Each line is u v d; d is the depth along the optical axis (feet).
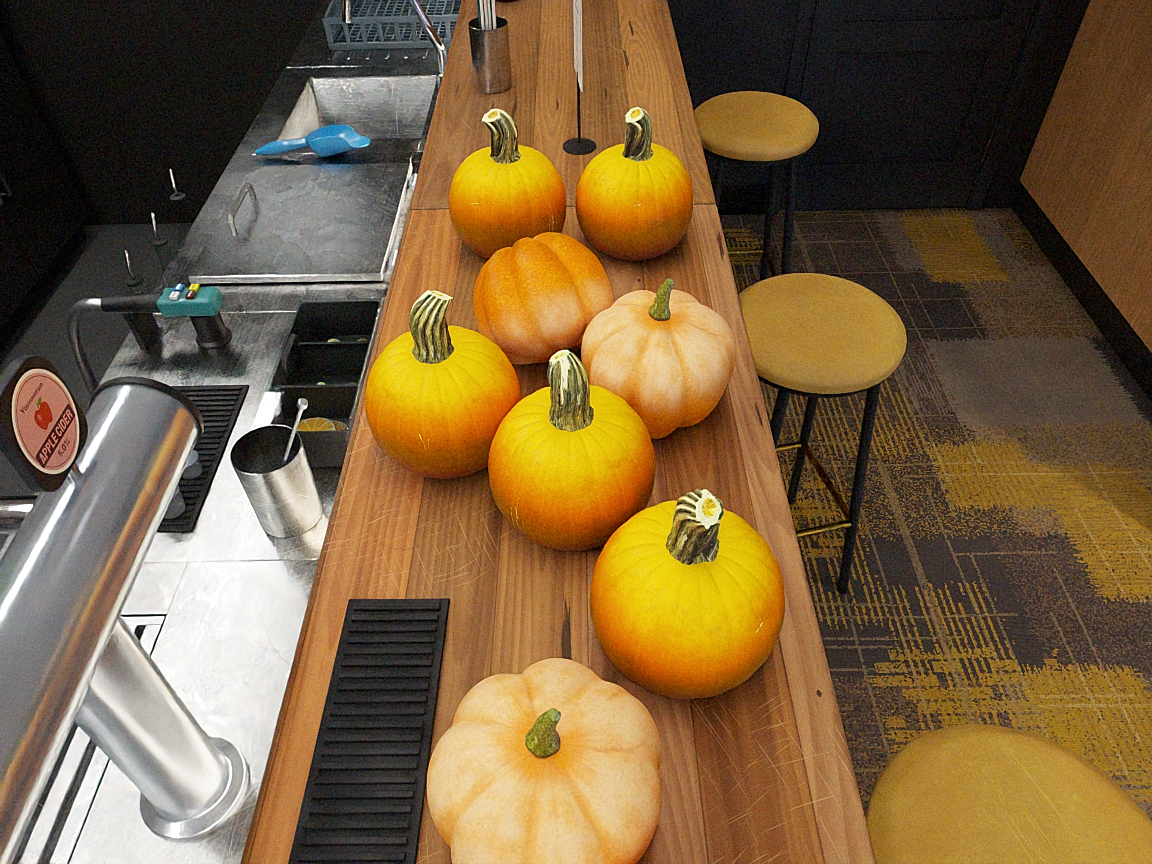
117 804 2.925
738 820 2.215
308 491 3.657
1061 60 9.722
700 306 3.054
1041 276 9.971
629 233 3.801
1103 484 7.672
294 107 6.902
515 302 3.113
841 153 10.568
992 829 3.136
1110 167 8.945
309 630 2.644
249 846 2.192
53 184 9.984
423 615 2.647
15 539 2.170
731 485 3.040
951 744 3.386
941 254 10.334
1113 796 3.231
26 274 9.469
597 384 2.985
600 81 5.554
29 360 2.075
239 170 6.144
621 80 5.560
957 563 7.083
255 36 9.478
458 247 4.177
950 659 6.455
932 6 9.345
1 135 9.103
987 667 6.402
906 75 9.882
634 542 2.294
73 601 2.070
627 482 2.582
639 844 1.871
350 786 2.283
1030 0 9.266
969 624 6.668
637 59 5.802
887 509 7.508
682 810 2.236
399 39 7.673
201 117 10.139
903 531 7.331
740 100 7.619
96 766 3.028
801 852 2.157
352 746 2.362
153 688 2.440
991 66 9.771
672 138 4.963
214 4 9.238
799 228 10.810
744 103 7.563
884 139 10.440
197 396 4.392
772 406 8.476
